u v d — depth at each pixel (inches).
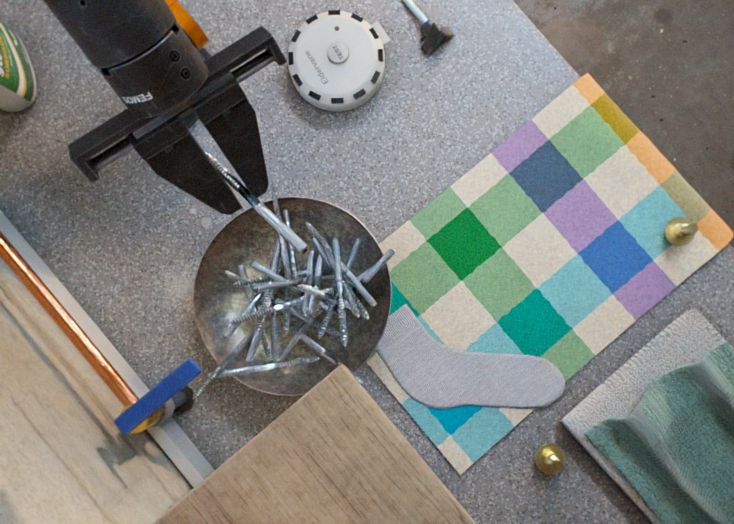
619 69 68.61
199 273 30.44
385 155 32.25
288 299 30.10
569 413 31.00
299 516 14.61
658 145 68.11
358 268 31.10
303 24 31.57
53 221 32.10
